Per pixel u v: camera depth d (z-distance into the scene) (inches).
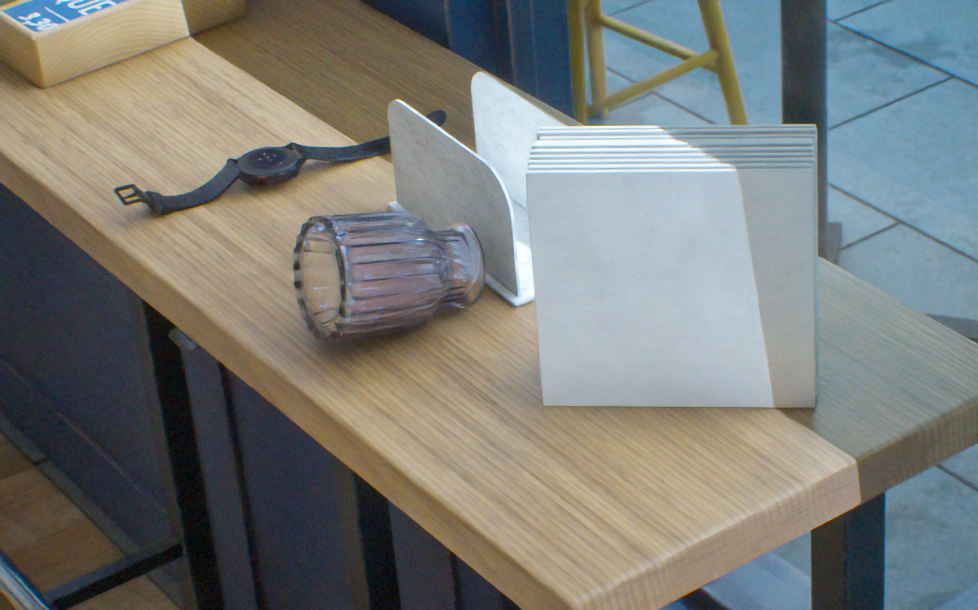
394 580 88.98
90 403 120.97
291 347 60.80
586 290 55.82
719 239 54.66
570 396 57.42
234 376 101.44
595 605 51.64
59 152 70.94
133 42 75.93
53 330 121.65
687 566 52.88
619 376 56.95
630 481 54.82
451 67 73.76
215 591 105.41
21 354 127.51
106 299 113.49
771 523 53.96
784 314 55.49
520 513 54.11
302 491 99.79
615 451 55.87
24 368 127.95
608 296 55.83
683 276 55.29
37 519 125.65
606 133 55.73
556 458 55.81
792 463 54.93
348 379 59.34
